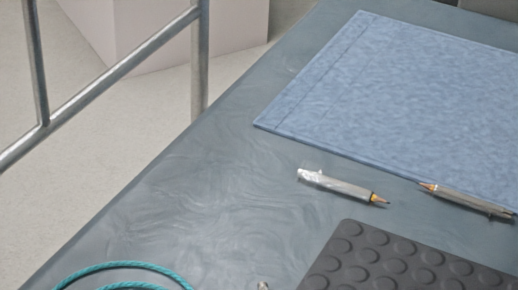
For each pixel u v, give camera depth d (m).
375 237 0.921
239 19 2.564
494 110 1.116
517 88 1.158
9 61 2.525
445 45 1.237
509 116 1.107
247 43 2.629
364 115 1.093
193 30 1.160
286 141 1.051
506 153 1.046
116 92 2.427
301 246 0.910
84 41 2.630
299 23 1.280
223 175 0.995
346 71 1.172
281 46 1.222
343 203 0.967
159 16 2.422
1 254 1.918
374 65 1.187
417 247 0.912
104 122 2.315
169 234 0.915
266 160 1.020
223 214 0.943
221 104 1.105
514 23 1.308
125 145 2.242
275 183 0.988
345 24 1.271
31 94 2.400
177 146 1.034
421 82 1.159
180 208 0.948
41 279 0.857
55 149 2.216
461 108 1.116
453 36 1.258
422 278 0.877
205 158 1.018
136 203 0.951
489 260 0.907
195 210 0.946
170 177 0.988
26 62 2.525
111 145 2.240
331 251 0.901
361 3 1.332
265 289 0.843
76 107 0.954
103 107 2.368
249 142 1.046
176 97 2.422
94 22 2.518
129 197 0.958
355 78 1.159
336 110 1.099
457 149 1.047
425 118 1.095
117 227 0.920
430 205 0.971
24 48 2.584
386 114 1.097
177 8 2.437
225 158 1.020
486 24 1.298
